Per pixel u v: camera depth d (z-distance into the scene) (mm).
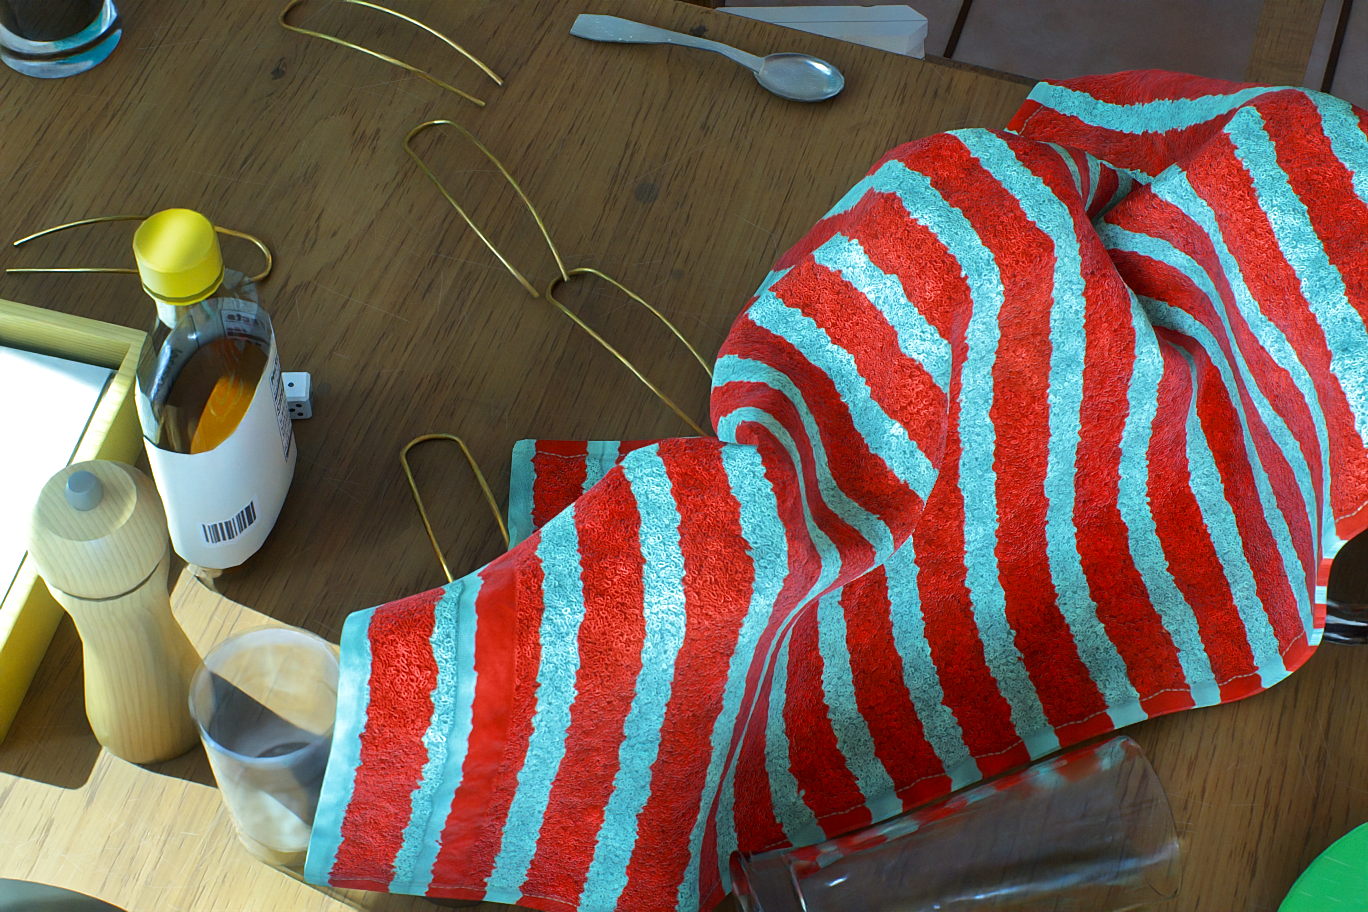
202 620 1130
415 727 932
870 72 1311
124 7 1334
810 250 1153
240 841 1070
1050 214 1042
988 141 1064
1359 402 997
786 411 1019
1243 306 1063
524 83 1306
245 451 1079
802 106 1298
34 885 965
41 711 1104
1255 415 1093
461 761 948
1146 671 1095
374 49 1318
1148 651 1099
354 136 1286
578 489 1164
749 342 1063
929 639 1104
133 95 1300
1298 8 1566
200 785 1085
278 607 1133
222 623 1129
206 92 1301
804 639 1072
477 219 1256
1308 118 1070
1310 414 1044
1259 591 1108
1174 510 1132
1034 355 1063
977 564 1105
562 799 982
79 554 971
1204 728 1102
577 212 1259
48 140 1283
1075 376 1071
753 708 1032
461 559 1148
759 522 956
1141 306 1080
